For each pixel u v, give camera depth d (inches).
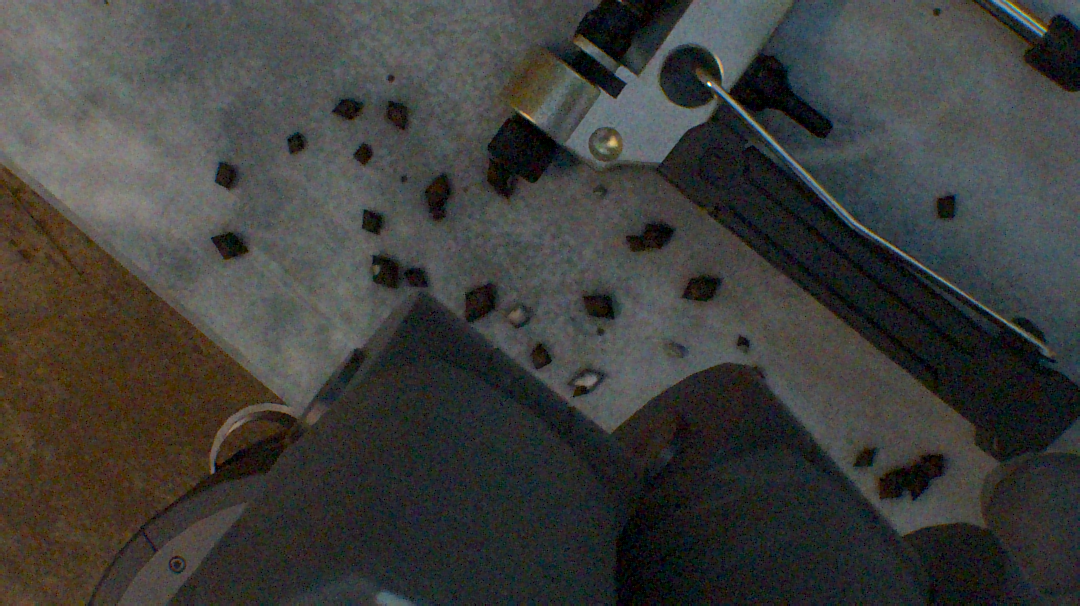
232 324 12.22
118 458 46.77
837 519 2.91
